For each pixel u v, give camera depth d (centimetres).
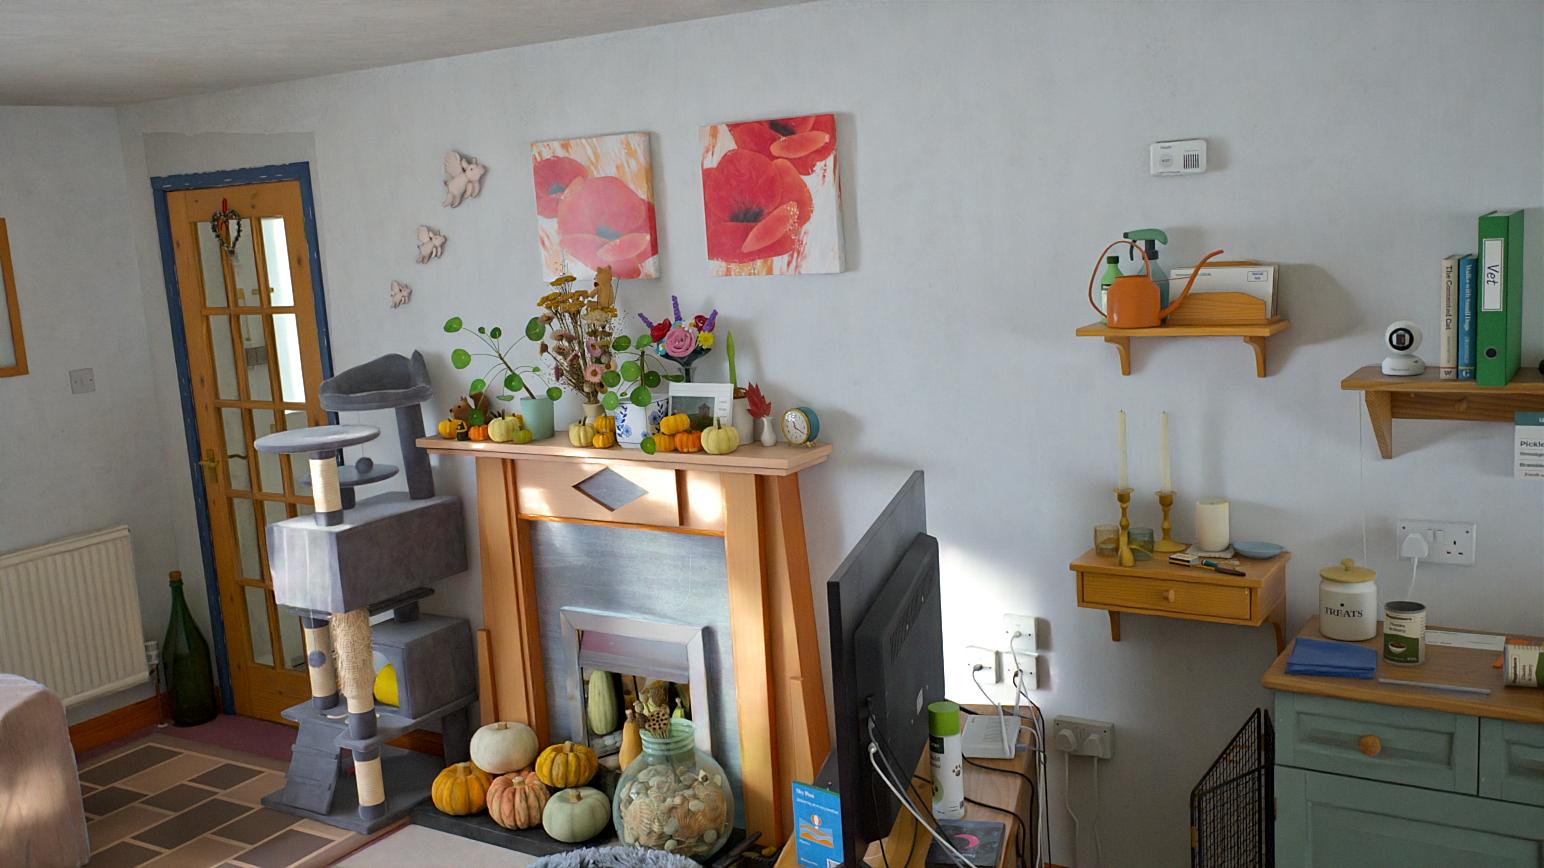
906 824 292.1
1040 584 352.7
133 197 526.3
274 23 333.2
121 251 526.5
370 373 455.1
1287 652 291.0
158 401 539.9
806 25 361.1
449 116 433.2
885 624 268.7
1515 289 272.4
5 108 488.8
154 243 524.2
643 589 413.9
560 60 406.1
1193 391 323.5
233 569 532.8
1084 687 351.1
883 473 371.7
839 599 249.9
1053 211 334.1
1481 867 264.4
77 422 514.6
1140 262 324.9
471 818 428.3
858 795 261.2
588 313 393.7
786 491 381.6
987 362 350.1
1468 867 265.6
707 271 391.0
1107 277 323.4
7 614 486.7
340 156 462.3
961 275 349.8
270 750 508.0
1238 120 307.8
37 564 495.2
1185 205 317.1
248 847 428.2
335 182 465.7
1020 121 334.6
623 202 398.1
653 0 337.1
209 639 548.8
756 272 377.9
